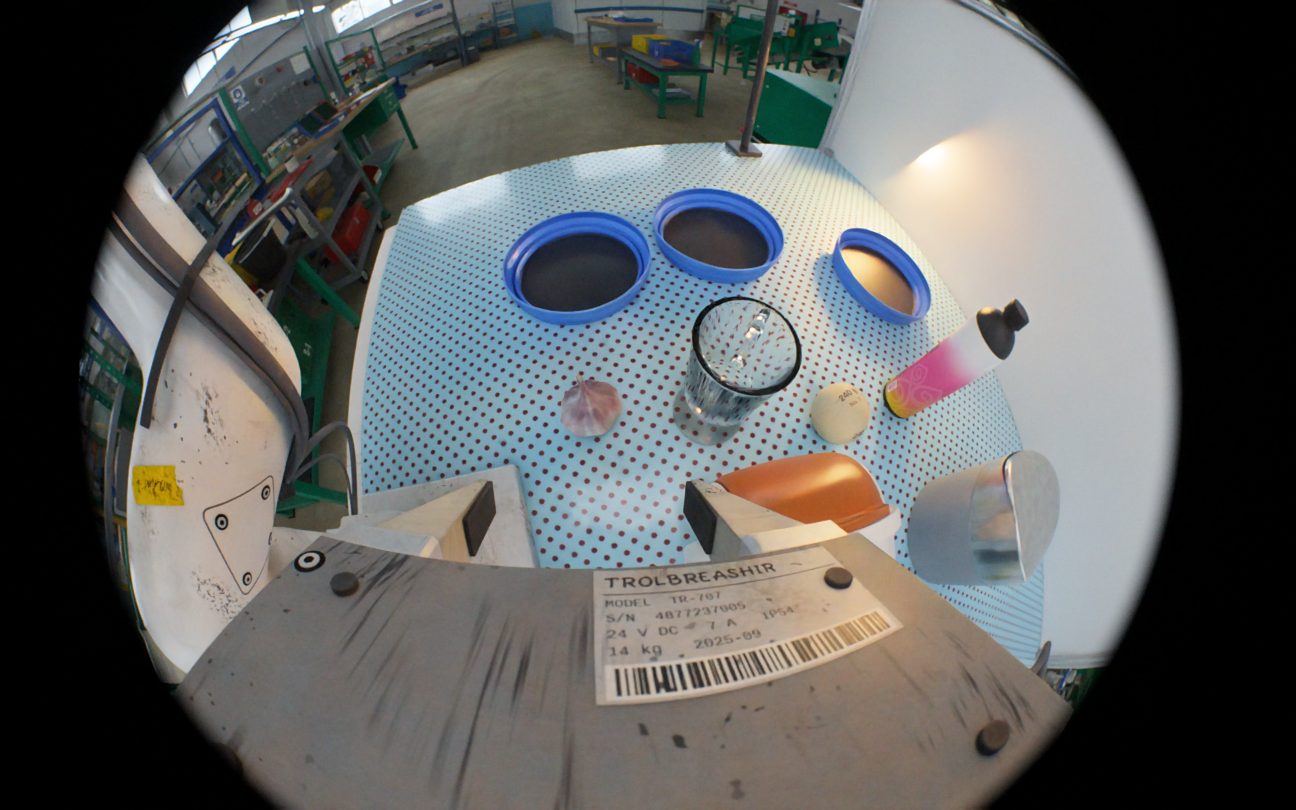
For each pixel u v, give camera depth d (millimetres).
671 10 3640
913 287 399
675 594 52
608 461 317
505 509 283
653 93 2125
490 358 361
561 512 298
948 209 347
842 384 288
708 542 105
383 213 1717
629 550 284
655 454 319
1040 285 214
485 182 510
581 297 386
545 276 400
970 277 357
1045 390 241
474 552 97
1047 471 140
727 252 414
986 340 176
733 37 2360
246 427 58
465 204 484
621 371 353
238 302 53
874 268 413
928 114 275
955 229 351
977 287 348
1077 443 172
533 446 323
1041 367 245
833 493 183
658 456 318
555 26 5032
